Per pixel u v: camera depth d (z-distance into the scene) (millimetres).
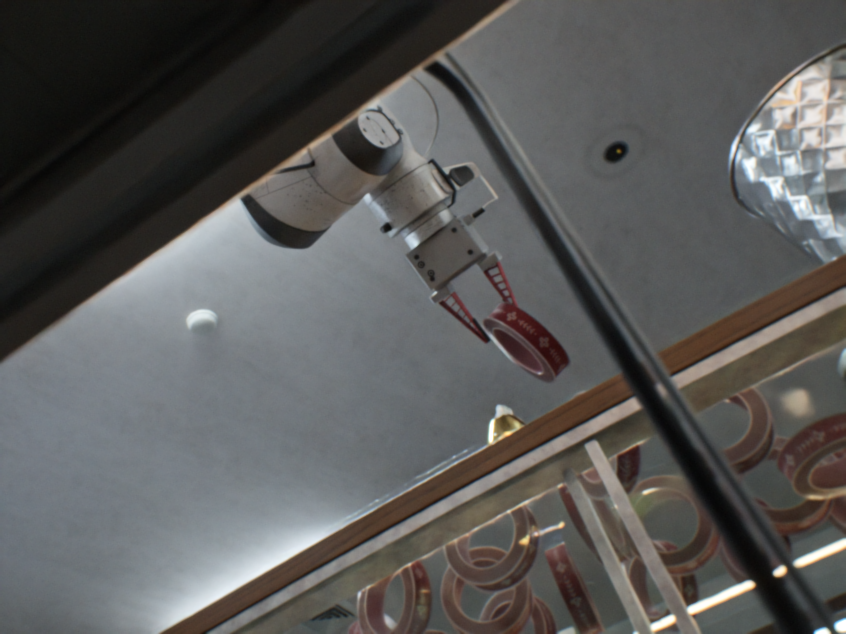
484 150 3467
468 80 323
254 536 4884
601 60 3303
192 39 229
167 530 4689
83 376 3845
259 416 4244
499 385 4443
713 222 3973
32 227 227
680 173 3745
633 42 3281
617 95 3421
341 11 205
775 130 889
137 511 4534
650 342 4444
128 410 4039
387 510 729
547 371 925
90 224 239
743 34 3354
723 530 180
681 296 4260
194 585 5076
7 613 4875
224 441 4314
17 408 3893
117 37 234
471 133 3402
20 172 244
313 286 3762
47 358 3737
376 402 4346
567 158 3575
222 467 4441
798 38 3416
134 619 5175
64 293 243
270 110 226
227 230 3479
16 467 4138
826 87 861
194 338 3826
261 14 212
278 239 922
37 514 4389
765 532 181
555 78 3315
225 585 5141
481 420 4603
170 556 4847
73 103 244
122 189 225
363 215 3562
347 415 4368
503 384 4444
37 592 4809
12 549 4527
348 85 218
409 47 214
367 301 3883
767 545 180
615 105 3450
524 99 3348
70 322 3633
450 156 3454
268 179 913
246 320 3816
